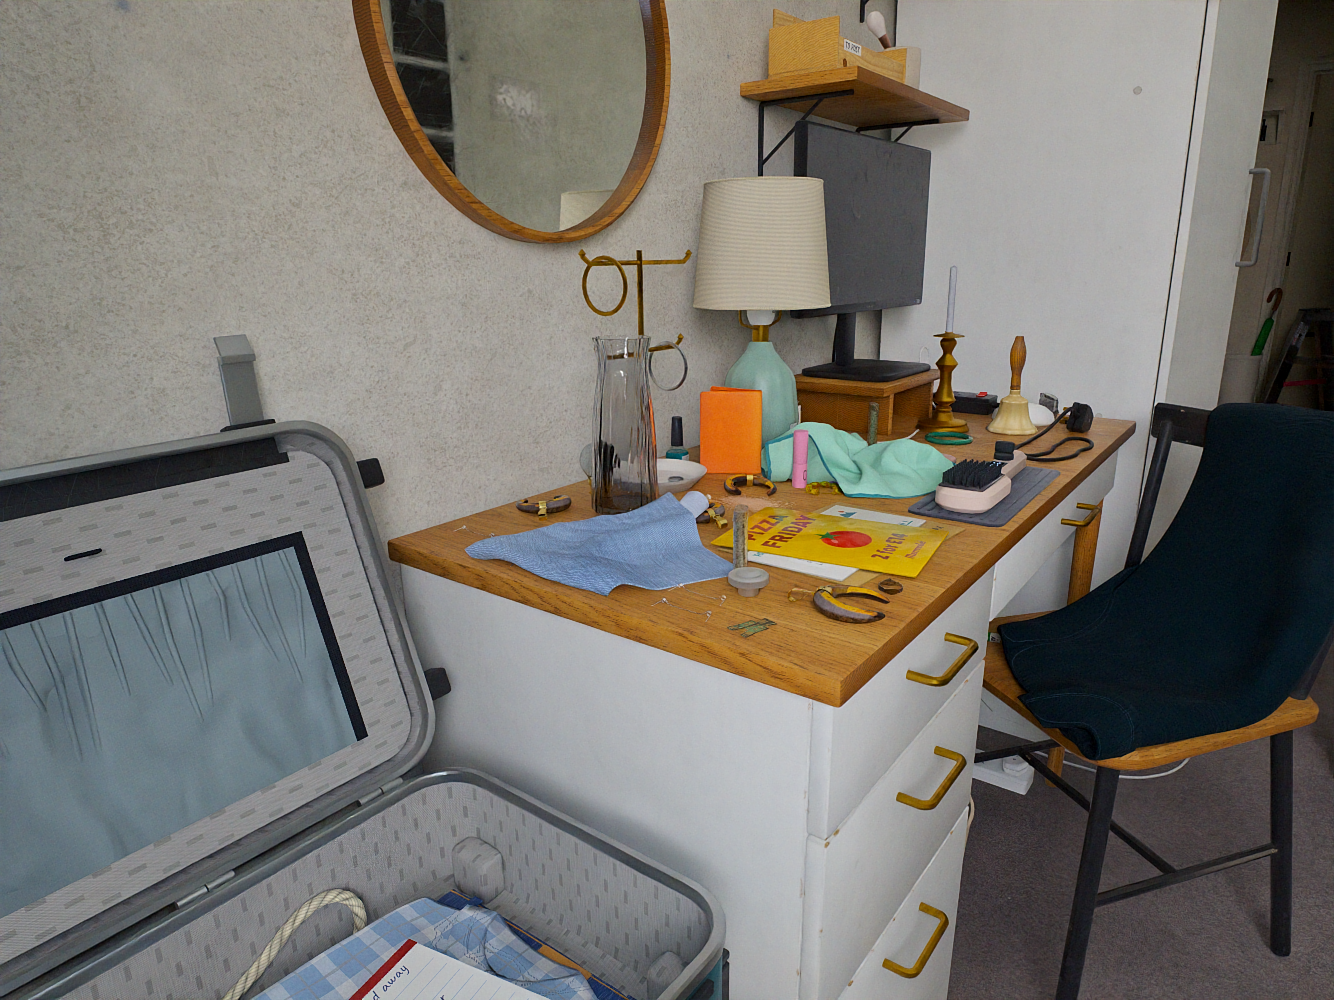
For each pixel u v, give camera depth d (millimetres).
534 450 1101
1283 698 1054
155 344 718
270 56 754
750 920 718
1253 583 1148
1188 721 1034
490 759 904
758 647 644
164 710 666
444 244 938
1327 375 4408
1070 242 1579
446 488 996
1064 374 1640
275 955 680
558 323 1099
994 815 1607
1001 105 1596
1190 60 1400
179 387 739
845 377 1426
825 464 1064
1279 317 4740
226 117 733
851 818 686
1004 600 975
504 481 1068
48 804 598
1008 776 1678
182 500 706
